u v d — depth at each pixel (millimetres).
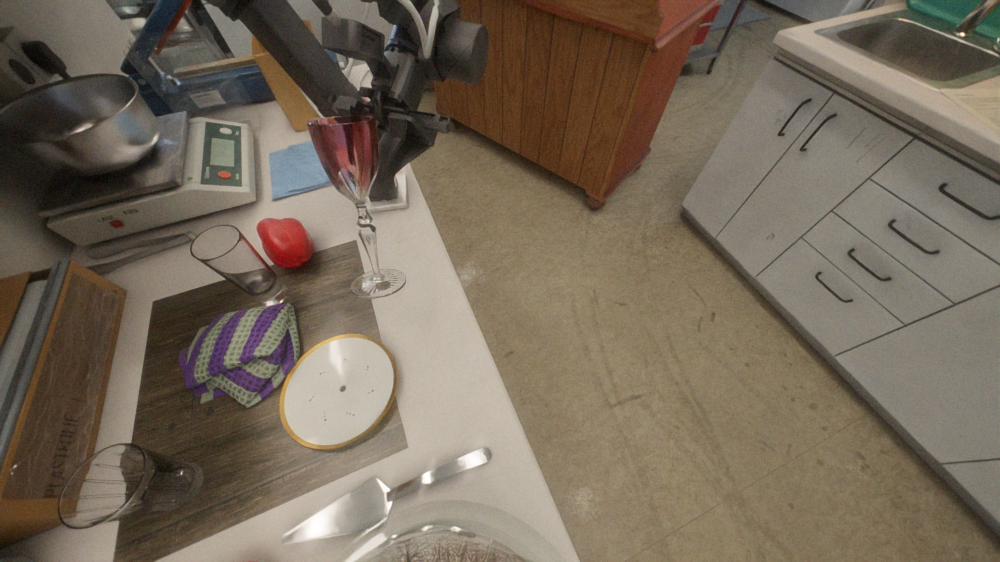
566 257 1720
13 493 348
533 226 1834
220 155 674
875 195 1053
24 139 553
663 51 1290
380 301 555
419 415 459
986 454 1015
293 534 370
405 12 359
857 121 1035
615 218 1866
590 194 1825
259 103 874
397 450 435
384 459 430
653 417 1302
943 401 1066
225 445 438
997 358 931
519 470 423
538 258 1717
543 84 1580
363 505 397
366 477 419
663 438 1262
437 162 2125
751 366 1412
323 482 415
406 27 371
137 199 585
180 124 671
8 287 467
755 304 1572
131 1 2004
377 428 449
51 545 383
